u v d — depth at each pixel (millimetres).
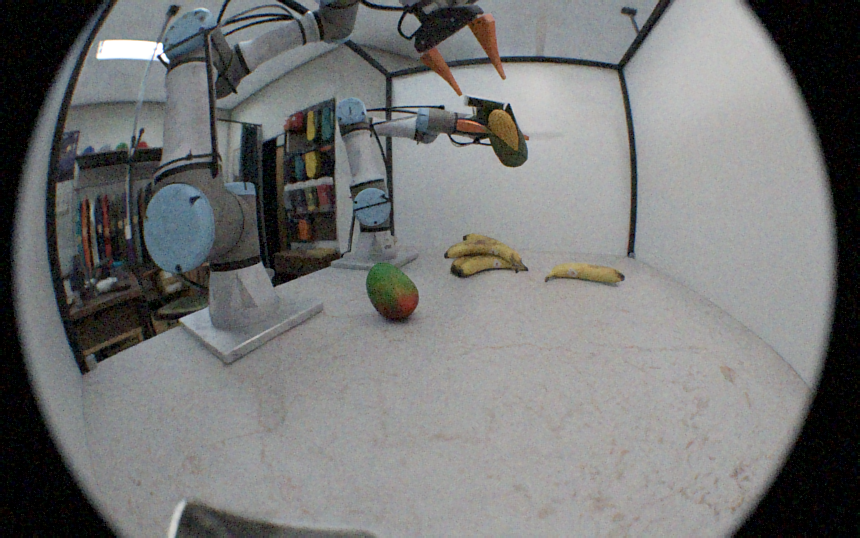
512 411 186
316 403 196
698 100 254
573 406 177
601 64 618
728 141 199
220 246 222
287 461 128
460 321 367
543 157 819
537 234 890
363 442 158
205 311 334
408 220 1050
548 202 851
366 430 171
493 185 906
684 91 295
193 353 235
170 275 1618
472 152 903
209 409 155
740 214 205
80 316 236
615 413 154
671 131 414
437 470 134
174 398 149
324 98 1787
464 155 916
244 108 2206
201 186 181
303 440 151
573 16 1036
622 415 149
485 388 220
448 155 936
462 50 1817
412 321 372
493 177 899
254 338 274
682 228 433
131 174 650
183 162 159
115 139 933
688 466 67
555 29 1266
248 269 316
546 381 218
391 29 1472
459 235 992
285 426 162
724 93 156
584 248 837
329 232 2002
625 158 703
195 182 174
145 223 143
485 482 121
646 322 296
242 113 2232
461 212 970
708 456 60
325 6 217
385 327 353
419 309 415
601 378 204
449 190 966
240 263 305
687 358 185
